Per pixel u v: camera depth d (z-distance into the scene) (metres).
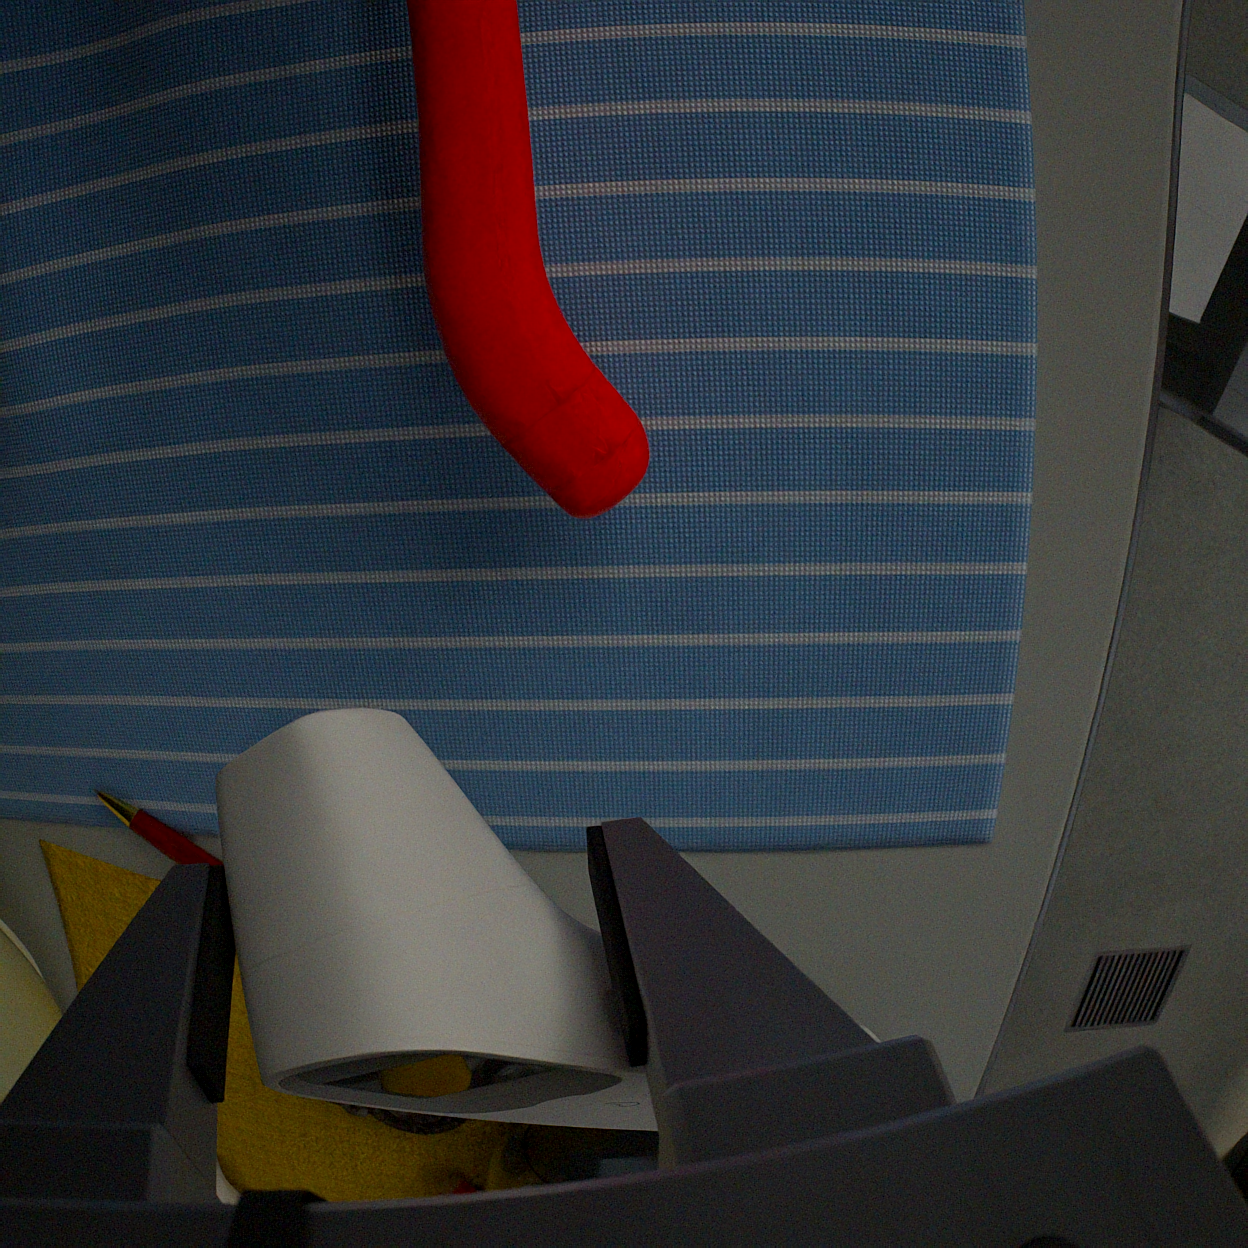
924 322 0.261
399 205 0.259
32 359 0.278
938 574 0.292
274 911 0.115
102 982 0.107
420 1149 0.433
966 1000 0.366
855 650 0.305
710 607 0.303
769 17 0.229
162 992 0.107
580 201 0.256
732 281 0.262
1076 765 0.318
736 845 0.339
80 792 0.357
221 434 0.292
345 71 0.242
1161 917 1.481
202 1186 0.093
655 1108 0.108
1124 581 0.290
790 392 0.274
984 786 0.322
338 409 0.286
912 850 0.337
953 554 0.289
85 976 0.406
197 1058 0.102
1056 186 0.241
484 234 0.222
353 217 0.261
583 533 0.297
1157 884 1.452
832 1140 0.072
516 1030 0.111
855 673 0.309
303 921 0.111
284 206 0.260
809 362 0.270
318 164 0.255
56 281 0.269
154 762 0.347
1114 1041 1.614
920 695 0.309
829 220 0.252
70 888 0.381
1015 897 0.343
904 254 0.254
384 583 0.309
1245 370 0.383
